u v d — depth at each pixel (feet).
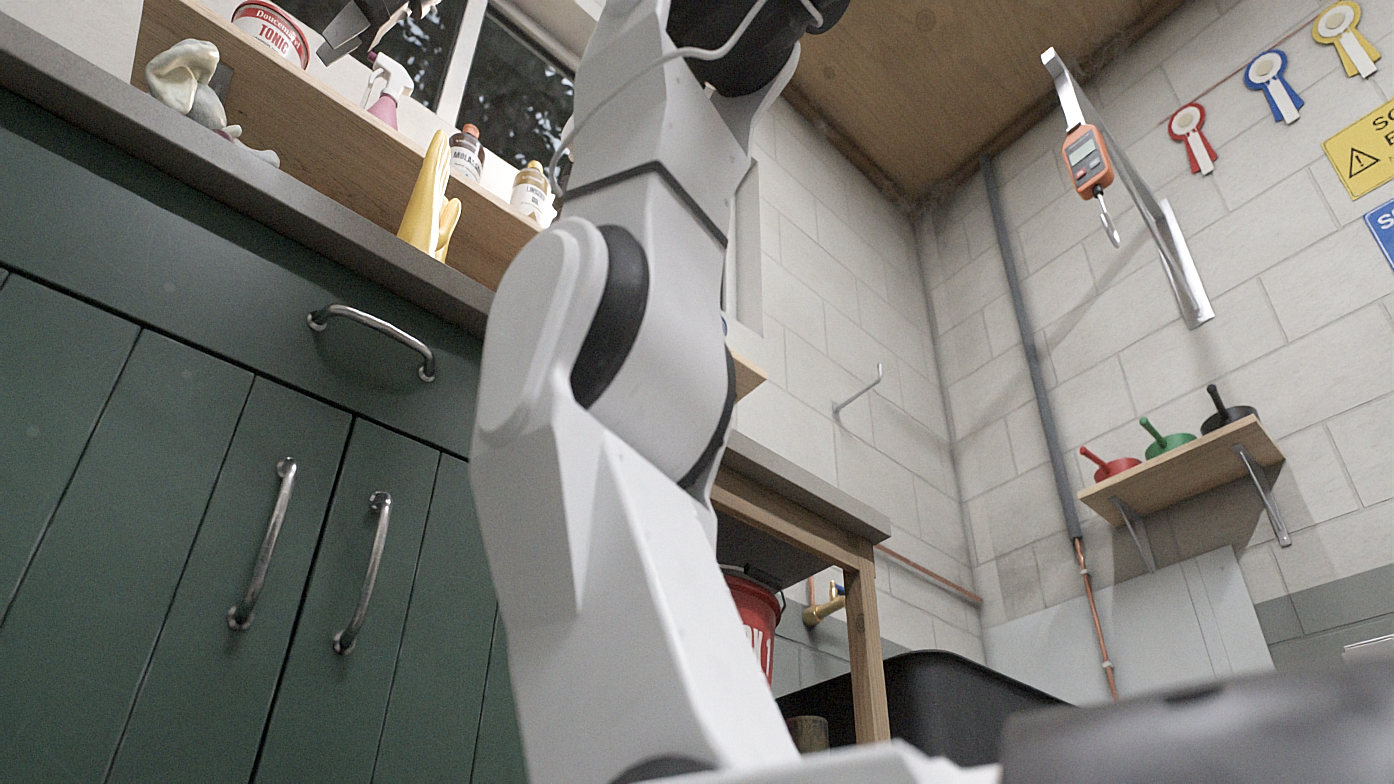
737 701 1.278
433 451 2.786
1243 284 7.521
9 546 1.883
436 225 3.448
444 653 2.545
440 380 2.915
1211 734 0.757
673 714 1.161
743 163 2.284
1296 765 0.691
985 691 4.553
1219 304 7.645
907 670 4.369
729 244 8.591
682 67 2.054
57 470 2.003
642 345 1.624
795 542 4.134
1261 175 7.719
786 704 5.037
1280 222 7.428
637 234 1.776
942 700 4.250
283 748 2.131
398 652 2.453
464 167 4.941
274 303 2.571
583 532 1.429
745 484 3.972
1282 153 7.622
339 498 2.488
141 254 2.336
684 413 1.755
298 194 2.638
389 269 2.828
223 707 2.069
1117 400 8.184
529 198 5.267
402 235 3.258
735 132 2.406
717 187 2.113
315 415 2.531
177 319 2.340
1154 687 6.992
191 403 2.283
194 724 2.012
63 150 2.288
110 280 2.251
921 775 0.808
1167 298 8.099
